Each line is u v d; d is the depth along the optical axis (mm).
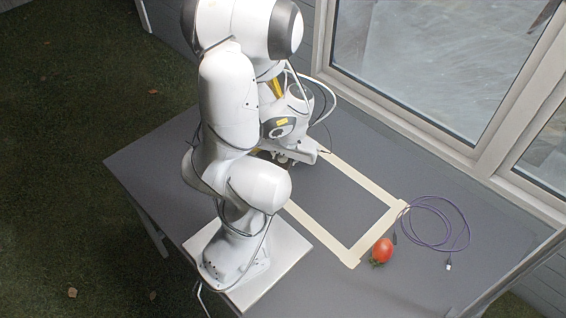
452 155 1606
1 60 3083
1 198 2223
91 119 2617
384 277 1050
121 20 3402
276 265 1063
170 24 2885
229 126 661
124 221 2104
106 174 2313
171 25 2882
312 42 1837
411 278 1046
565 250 1445
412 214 1171
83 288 1872
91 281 1893
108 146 2456
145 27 3237
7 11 3575
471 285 1028
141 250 1992
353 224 1155
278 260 1072
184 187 1258
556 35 1100
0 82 2901
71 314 1794
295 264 1074
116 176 1294
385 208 1187
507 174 1498
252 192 774
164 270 1920
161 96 2744
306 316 991
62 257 1978
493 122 1414
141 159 1338
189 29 638
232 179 783
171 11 2749
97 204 2179
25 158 2403
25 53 3133
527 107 1244
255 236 937
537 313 1736
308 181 1260
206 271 1047
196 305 1807
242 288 1024
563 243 582
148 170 1307
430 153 1682
